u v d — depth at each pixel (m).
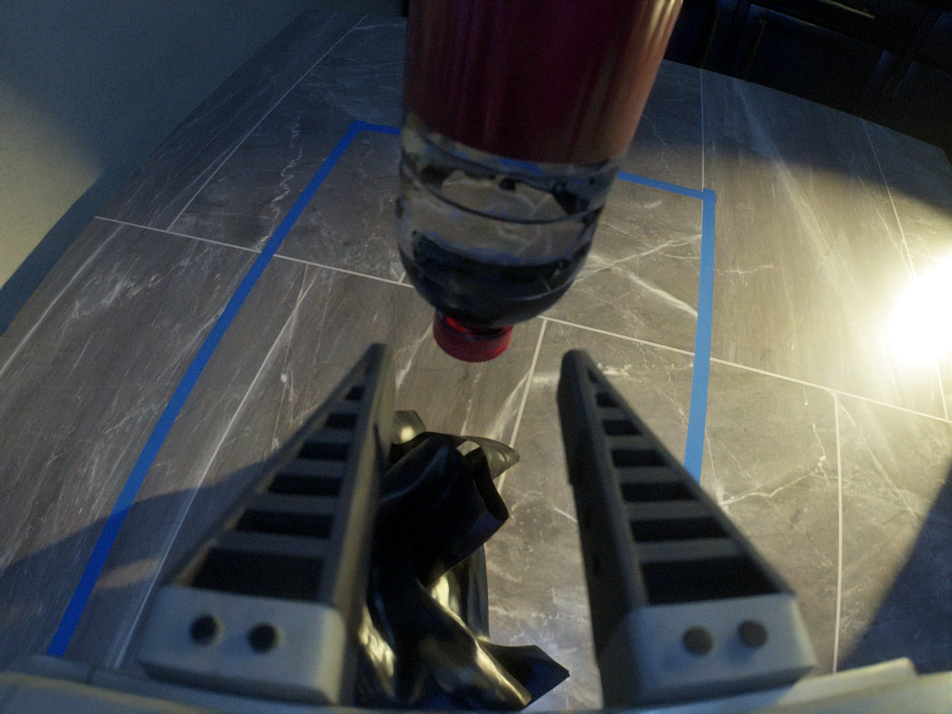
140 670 0.355
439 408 0.502
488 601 0.409
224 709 0.061
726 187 0.697
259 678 0.059
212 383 0.507
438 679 0.326
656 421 0.501
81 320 0.543
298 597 0.084
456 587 0.411
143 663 0.059
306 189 0.664
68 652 0.354
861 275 0.621
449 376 0.521
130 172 0.778
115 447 0.462
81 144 0.662
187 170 0.688
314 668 0.061
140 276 0.580
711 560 0.079
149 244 0.609
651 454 0.099
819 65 1.240
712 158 0.733
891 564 0.420
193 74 0.837
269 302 0.563
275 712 0.062
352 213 0.641
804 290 0.601
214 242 0.611
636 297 0.583
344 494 0.085
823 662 0.375
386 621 0.361
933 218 0.703
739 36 1.271
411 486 0.368
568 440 0.114
